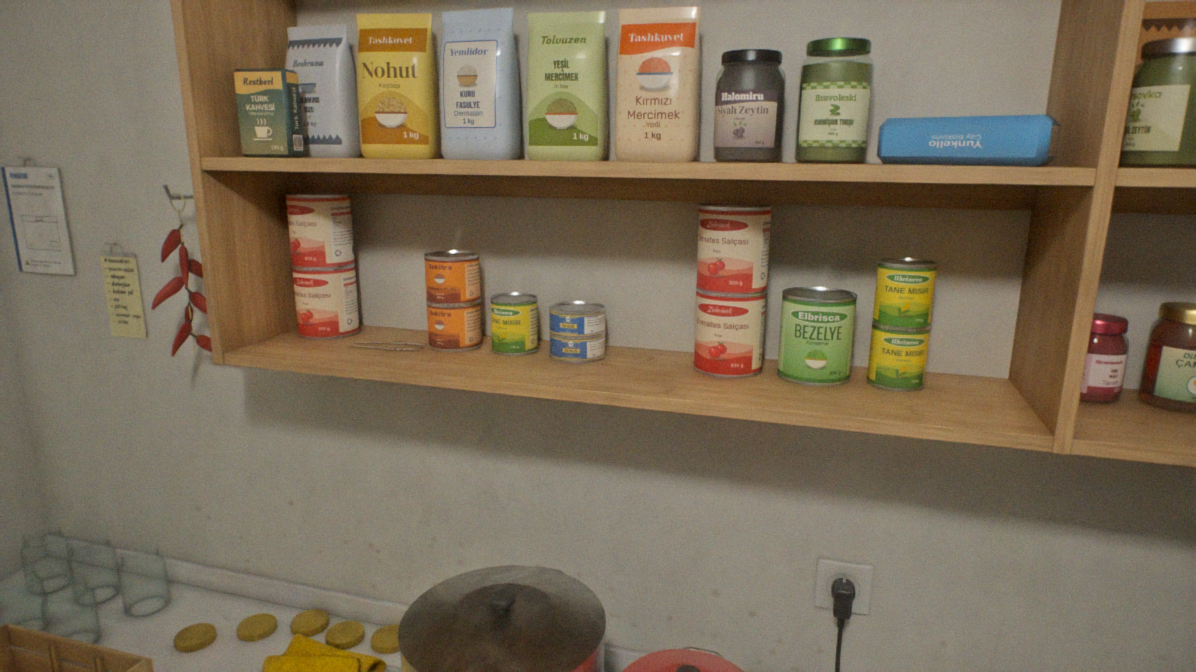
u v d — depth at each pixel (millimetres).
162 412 1519
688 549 1246
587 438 1254
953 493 1100
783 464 1165
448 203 1230
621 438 1236
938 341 1059
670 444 1213
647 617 1298
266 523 1505
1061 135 882
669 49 987
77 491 1644
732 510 1207
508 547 1349
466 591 1080
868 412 898
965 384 1011
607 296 1187
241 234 1152
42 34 1392
